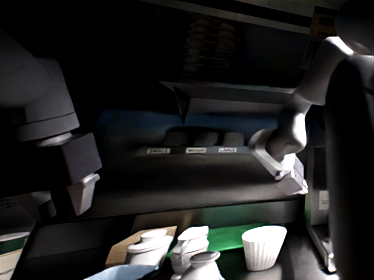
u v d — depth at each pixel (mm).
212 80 1026
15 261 621
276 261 712
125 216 937
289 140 510
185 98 1116
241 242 863
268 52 1422
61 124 369
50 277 694
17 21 713
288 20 1557
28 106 341
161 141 1085
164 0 1323
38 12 763
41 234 862
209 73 1045
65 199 933
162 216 970
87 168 396
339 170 151
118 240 911
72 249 871
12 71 281
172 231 912
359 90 168
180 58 1239
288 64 1440
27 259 830
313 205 935
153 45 1219
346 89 176
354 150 144
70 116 381
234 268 678
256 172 1167
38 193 384
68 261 790
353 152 144
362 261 116
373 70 186
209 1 1410
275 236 769
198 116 1169
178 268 629
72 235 881
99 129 1033
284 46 1476
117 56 1150
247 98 1193
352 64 192
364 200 125
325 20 1336
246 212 1065
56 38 824
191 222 992
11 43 285
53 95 361
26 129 342
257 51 1400
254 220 1065
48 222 903
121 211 967
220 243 860
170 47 1242
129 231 927
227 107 1229
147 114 1105
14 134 337
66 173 368
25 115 339
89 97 984
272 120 1283
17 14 711
